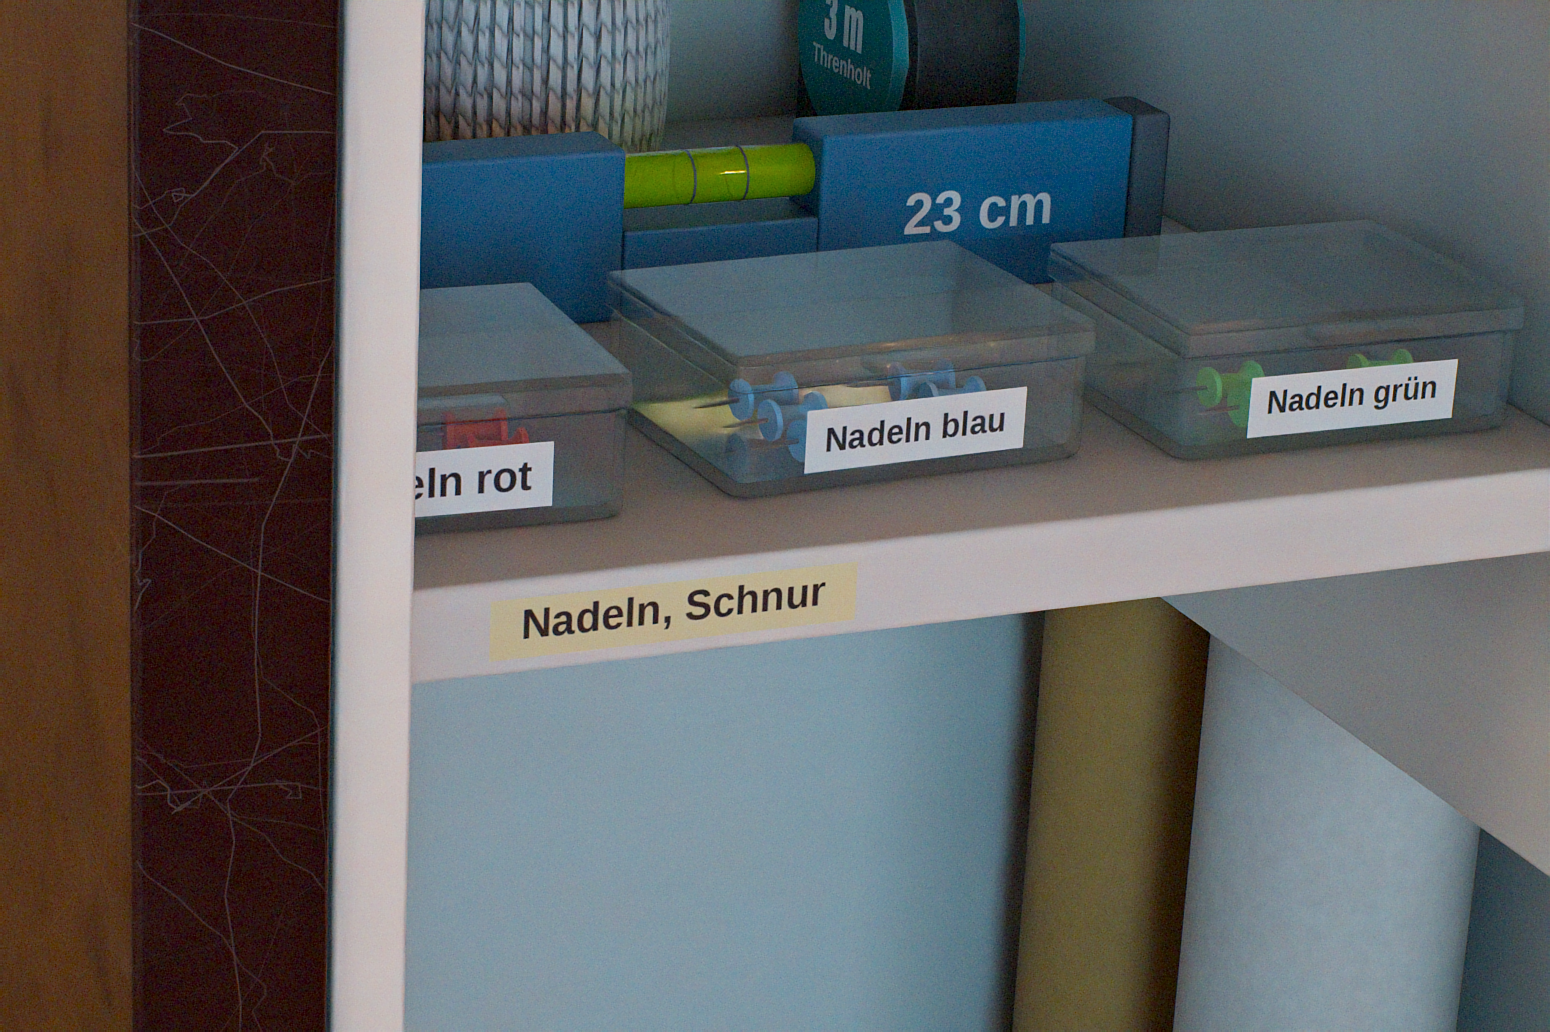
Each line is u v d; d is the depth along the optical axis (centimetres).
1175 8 98.6
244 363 55.6
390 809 59.2
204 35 53.7
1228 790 103.5
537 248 87.3
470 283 86.9
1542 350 85.5
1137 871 111.4
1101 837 111.6
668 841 113.8
